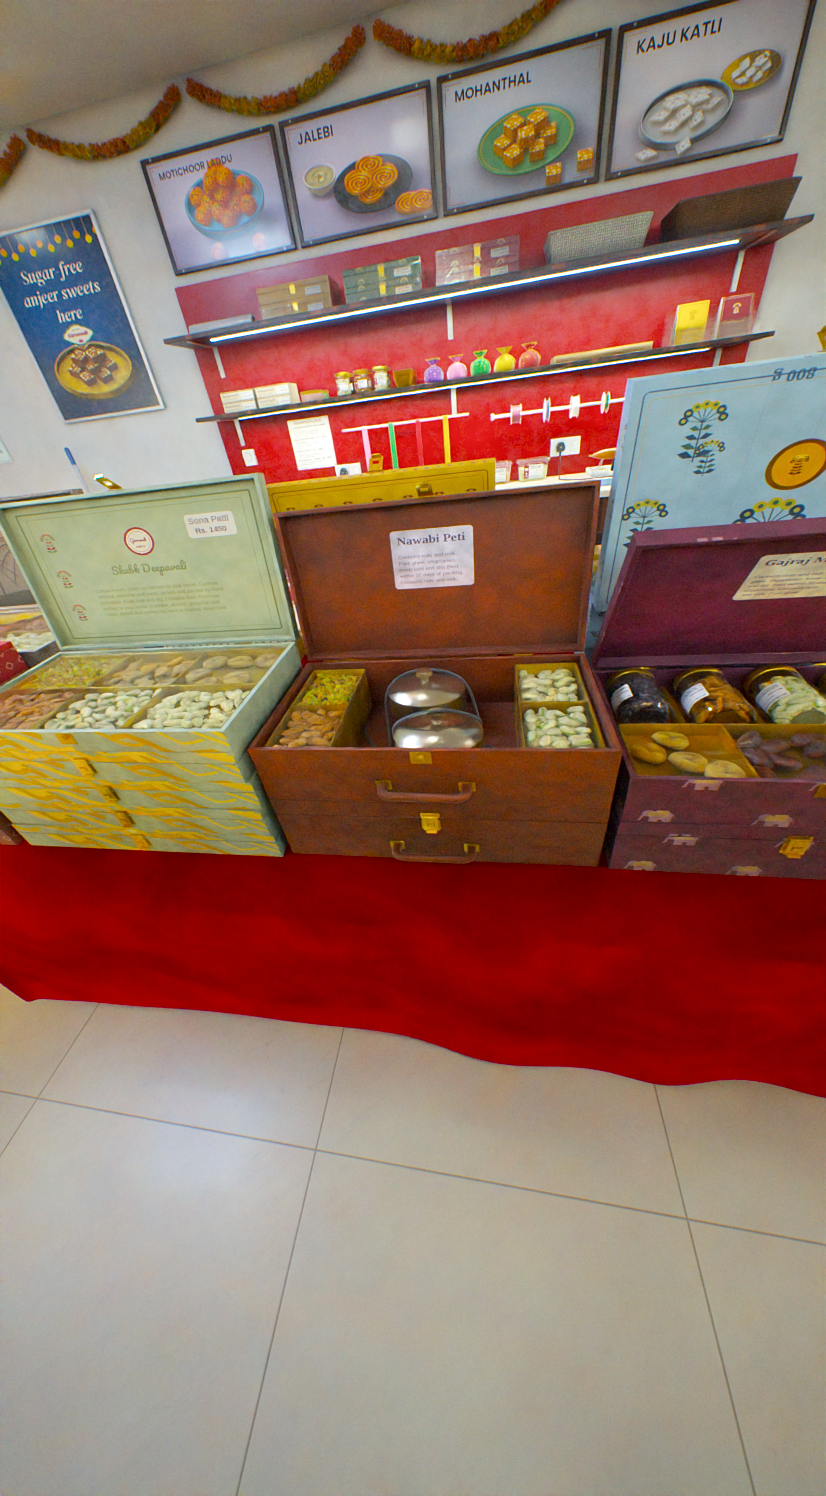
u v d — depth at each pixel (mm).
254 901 787
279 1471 643
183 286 2285
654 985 729
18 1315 790
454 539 641
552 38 1698
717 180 1833
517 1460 630
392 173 1954
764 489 534
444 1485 621
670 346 1978
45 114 1996
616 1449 628
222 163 2010
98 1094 1050
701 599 572
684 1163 849
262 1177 900
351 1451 650
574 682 677
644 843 563
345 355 2359
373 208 2026
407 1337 724
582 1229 797
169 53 1775
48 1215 891
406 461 2617
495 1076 992
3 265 2344
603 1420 647
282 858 698
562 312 2138
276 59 1822
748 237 1774
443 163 1911
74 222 2202
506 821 577
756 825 518
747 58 1656
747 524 469
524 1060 971
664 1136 882
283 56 1815
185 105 1931
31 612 1042
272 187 2032
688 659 681
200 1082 1046
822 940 612
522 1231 803
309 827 643
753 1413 638
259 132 1934
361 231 2070
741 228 1713
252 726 604
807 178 1808
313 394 2289
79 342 2501
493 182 1927
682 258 1951
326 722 627
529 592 662
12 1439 689
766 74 1671
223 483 649
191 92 1879
